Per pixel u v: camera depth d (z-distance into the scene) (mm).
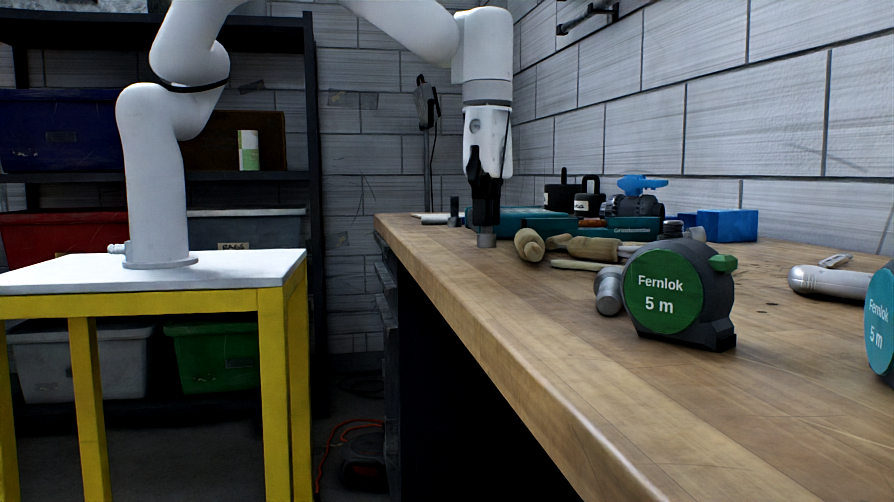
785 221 1053
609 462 264
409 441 1396
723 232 992
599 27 1746
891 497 223
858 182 906
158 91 1051
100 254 1258
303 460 1348
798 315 501
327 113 3023
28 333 2394
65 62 2774
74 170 2401
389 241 1281
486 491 1447
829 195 956
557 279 670
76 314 941
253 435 2447
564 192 1678
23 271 1045
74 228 2404
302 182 3040
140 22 2291
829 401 315
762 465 248
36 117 2334
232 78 2921
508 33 907
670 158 1402
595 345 418
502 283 648
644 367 372
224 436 2439
